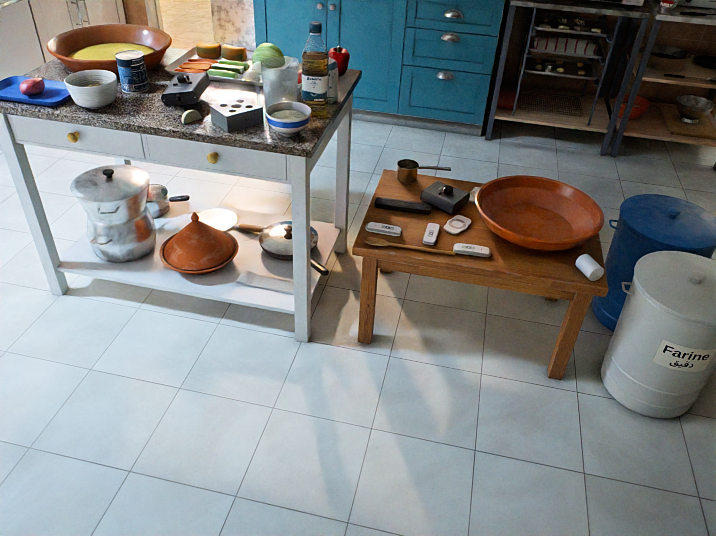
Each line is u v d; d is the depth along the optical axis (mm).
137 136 1878
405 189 2267
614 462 1881
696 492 1809
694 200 3193
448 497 1763
